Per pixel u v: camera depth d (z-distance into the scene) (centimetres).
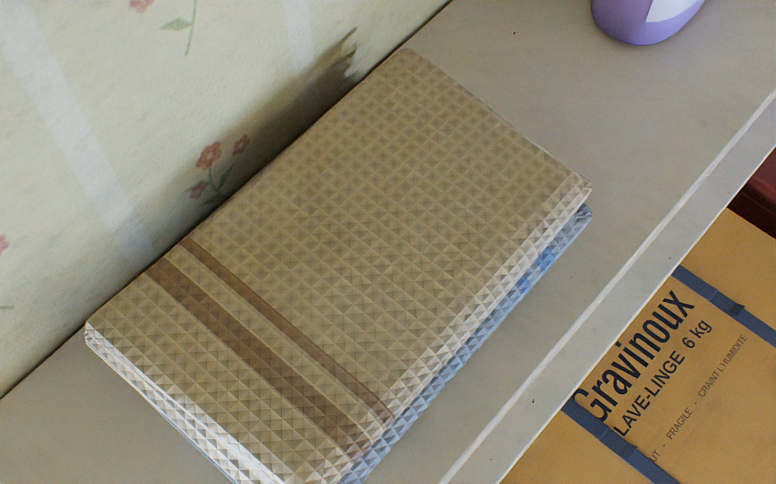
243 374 39.8
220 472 42.3
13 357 43.4
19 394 44.3
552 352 45.2
